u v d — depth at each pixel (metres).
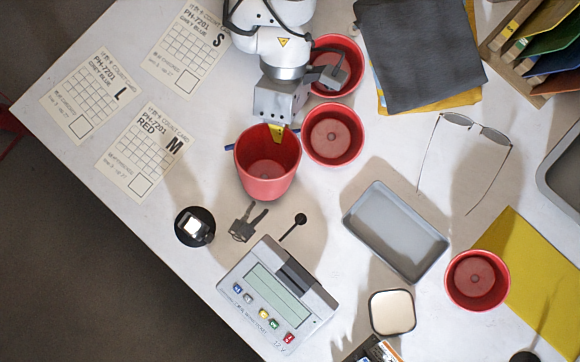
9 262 3.376
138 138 2.486
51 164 3.386
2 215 3.381
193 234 2.400
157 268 3.377
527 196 2.485
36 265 3.376
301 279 2.370
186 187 2.484
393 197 2.477
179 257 2.479
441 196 2.485
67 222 3.380
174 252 2.480
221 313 2.476
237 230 2.470
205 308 3.373
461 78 2.450
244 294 2.413
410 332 2.475
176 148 2.485
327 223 2.482
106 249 3.378
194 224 2.401
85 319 3.371
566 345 2.472
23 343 3.369
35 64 3.395
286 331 2.408
